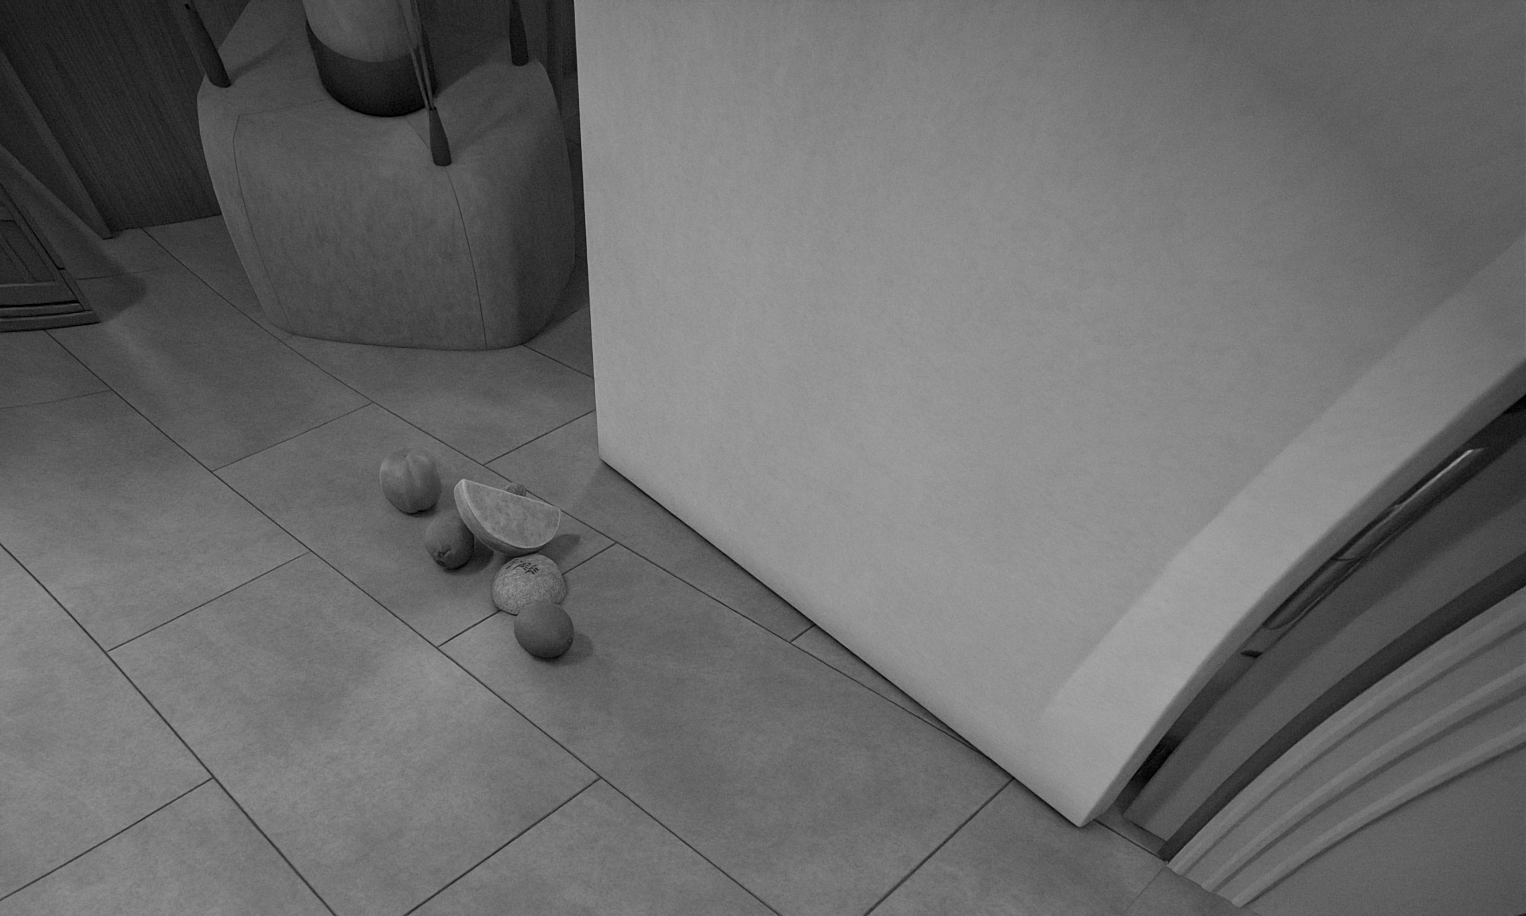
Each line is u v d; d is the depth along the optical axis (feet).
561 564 3.375
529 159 4.359
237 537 3.623
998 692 2.447
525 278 4.382
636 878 2.453
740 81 2.351
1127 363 1.795
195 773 2.801
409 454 3.485
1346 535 1.732
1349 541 1.789
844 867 2.437
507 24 6.101
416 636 3.158
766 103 2.299
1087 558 2.009
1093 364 1.839
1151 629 1.962
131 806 2.729
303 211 4.301
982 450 2.109
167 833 2.651
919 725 2.751
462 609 3.240
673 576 3.289
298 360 4.568
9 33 4.919
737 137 2.398
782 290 2.427
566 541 3.467
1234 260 1.662
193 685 3.064
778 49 2.244
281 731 2.895
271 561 3.503
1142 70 1.719
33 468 3.950
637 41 2.623
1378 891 2.064
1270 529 1.722
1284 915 2.230
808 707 2.827
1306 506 1.679
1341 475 1.641
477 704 2.924
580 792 2.669
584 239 5.288
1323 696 1.895
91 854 2.617
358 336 4.620
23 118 5.004
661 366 3.061
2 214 4.446
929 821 2.518
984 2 1.883
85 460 4.006
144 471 3.962
